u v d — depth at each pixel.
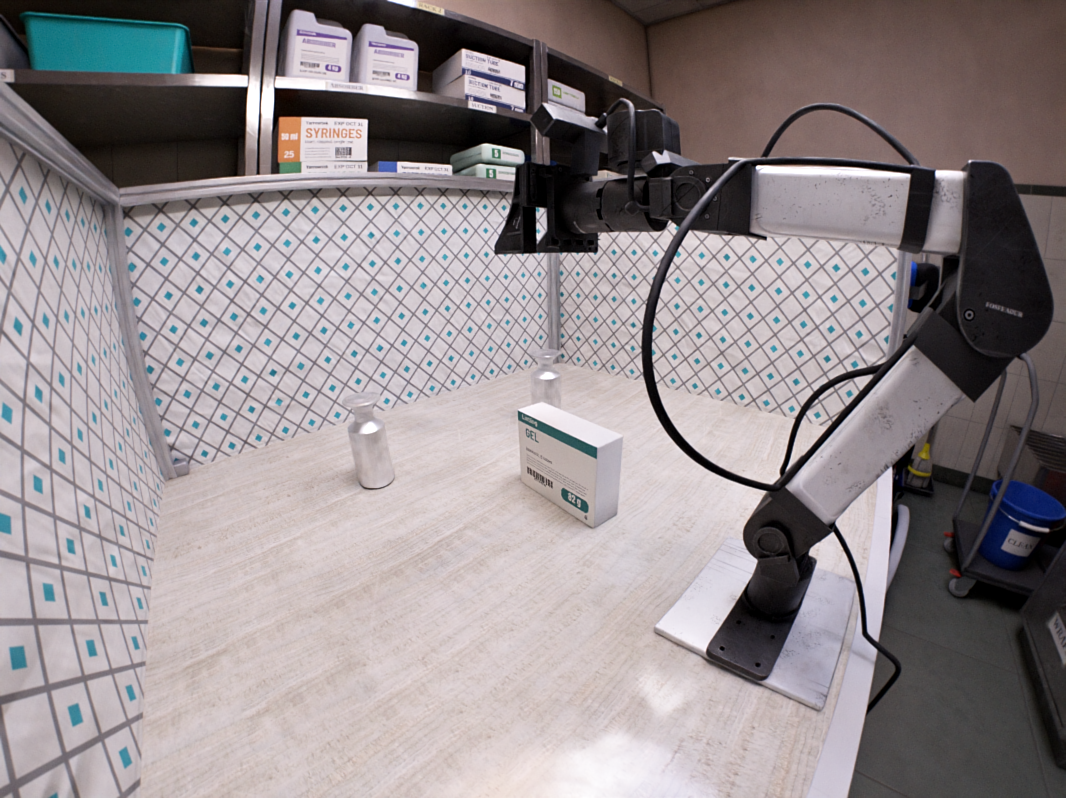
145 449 0.498
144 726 0.179
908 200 0.182
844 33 1.363
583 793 0.195
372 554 0.471
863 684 0.235
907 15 1.105
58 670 0.128
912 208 0.182
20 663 0.104
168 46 0.478
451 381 1.101
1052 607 0.530
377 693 0.275
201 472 0.619
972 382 0.173
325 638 0.327
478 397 1.055
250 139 0.664
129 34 0.417
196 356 0.617
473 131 1.292
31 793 0.072
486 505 0.595
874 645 0.255
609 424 0.875
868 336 0.677
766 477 0.620
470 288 1.087
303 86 0.708
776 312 0.827
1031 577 0.706
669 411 0.931
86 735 0.122
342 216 0.793
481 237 1.077
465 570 0.456
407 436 0.829
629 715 0.260
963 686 0.591
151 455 0.526
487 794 0.194
